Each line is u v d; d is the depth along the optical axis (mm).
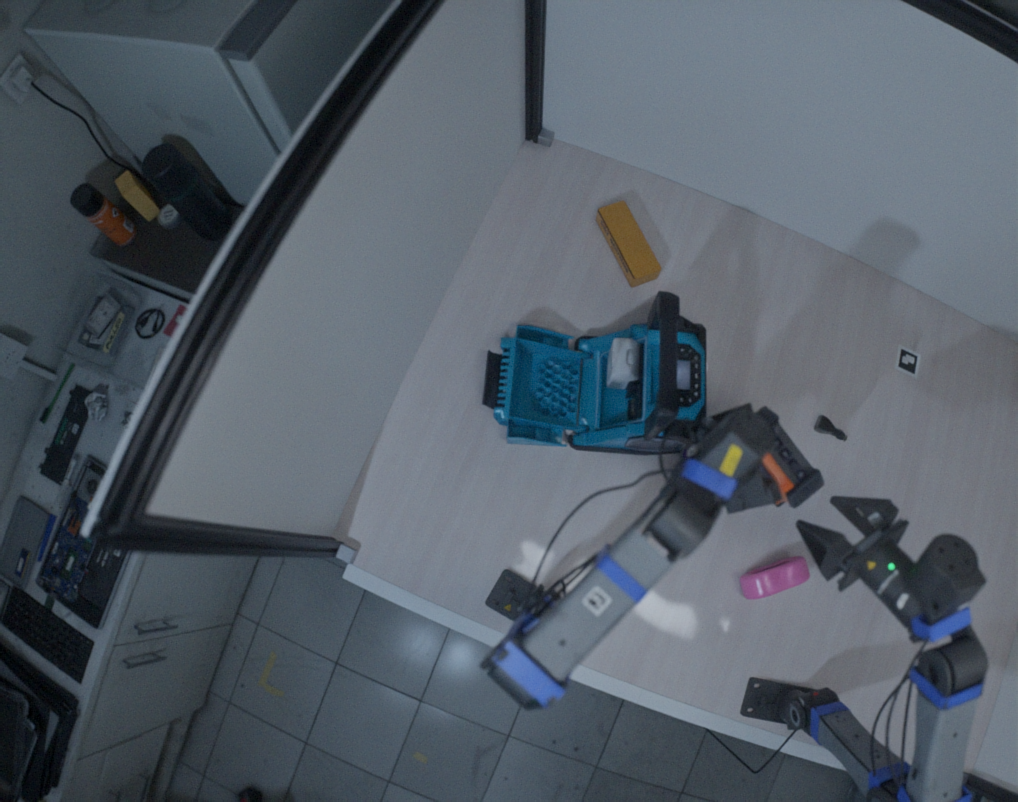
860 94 815
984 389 1125
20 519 1155
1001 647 989
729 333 1158
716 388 1131
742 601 1032
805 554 1050
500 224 1221
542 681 577
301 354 704
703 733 1721
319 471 901
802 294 1179
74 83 924
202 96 857
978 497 1068
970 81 684
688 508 591
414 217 872
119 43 760
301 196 520
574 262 1197
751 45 831
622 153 1230
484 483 1091
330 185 609
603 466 1097
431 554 1060
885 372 1136
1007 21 995
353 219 693
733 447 589
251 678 1771
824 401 1122
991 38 588
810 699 863
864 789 665
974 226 933
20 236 1015
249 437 654
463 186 1022
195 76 804
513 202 1234
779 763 1686
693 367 962
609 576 591
